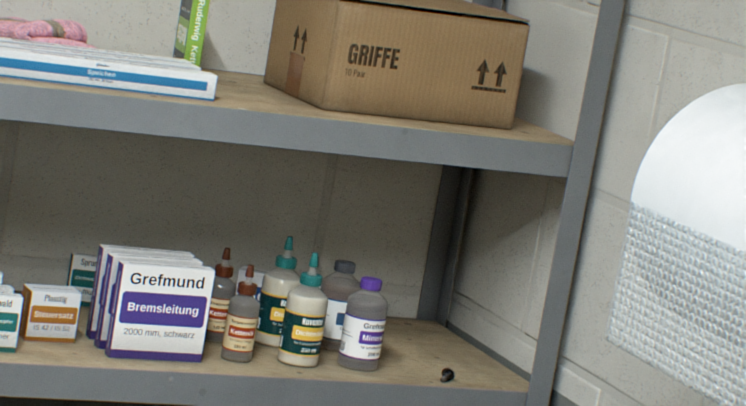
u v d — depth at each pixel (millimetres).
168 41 3216
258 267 3350
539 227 3240
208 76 2876
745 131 2283
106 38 3179
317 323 3030
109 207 3238
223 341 3014
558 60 3230
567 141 3094
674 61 2934
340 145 2918
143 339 2930
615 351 3011
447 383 3086
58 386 2844
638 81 3016
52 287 2959
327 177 3363
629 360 2975
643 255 2368
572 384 3111
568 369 3129
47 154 3185
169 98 2847
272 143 2880
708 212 2259
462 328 3443
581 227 3082
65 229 3220
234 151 3293
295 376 2983
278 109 2919
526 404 3114
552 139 3089
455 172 3436
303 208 3357
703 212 2267
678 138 2361
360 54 2990
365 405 3020
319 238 3381
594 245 3087
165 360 2949
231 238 3323
